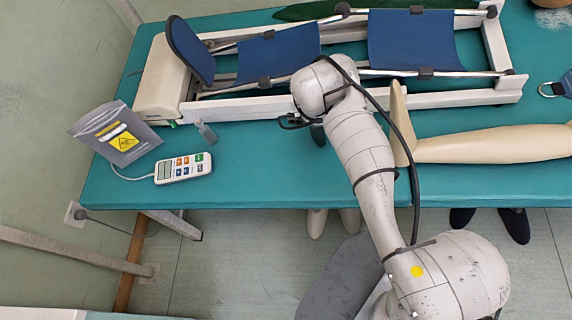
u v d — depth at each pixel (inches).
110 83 56.63
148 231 63.96
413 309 14.02
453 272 13.60
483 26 38.08
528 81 35.62
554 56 36.31
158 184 38.32
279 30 39.66
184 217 63.79
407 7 42.17
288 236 58.26
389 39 36.84
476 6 40.41
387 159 16.95
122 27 60.18
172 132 41.94
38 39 44.23
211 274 57.96
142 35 51.38
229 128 40.51
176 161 38.67
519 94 33.14
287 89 41.42
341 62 19.59
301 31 38.74
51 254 44.87
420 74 32.93
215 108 38.10
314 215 56.55
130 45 62.10
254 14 48.61
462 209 52.64
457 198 31.84
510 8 40.20
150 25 52.07
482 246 14.01
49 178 44.92
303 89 19.57
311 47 38.24
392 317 21.75
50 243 40.40
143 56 49.24
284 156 37.33
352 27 41.27
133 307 58.11
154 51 42.79
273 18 47.47
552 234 50.72
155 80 39.97
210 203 36.77
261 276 56.16
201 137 40.73
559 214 51.73
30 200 42.29
